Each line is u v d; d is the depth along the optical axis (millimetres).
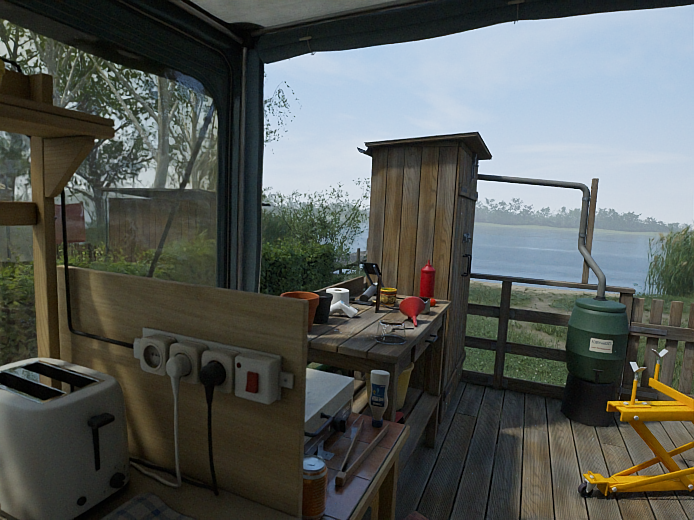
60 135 737
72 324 854
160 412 773
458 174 2415
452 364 2826
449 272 2497
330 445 1124
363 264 2255
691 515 1898
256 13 1255
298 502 668
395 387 1506
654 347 2886
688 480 2020
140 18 1058
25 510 588
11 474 592
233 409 702
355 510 877
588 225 2996
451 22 1083
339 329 1725
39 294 815
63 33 908
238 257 1466
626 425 2781
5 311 2937
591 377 2737
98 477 642
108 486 659
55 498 587
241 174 1435
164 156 10420
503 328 3263
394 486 1250
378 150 2589
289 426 660
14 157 17847
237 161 1467
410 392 2435
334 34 1200
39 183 786
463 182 2578
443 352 2553
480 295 10485
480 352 5751
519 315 3230
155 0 1094
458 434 2605
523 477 2179
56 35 903
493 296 10472
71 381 716
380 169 2594
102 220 17041
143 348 723
